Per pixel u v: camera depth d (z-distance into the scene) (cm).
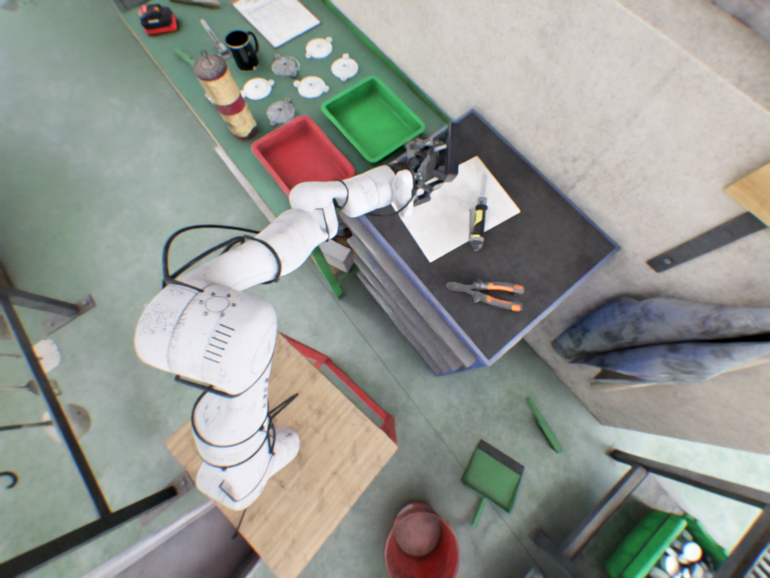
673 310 80.4
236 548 119.2
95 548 149.5
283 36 130.4
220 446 40.9
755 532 92.6
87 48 239.2
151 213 200.6
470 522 156.0
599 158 80.8
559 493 160.5
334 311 185.0
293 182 110.5
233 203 204.0
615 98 69.6
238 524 82.4
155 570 88.1
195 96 120.8
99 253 192.1
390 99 118.2
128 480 157.9
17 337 138.3
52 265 189.3
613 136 74.8
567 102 78.7
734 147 58.7
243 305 31.3
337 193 57.9
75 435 138.9
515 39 79.6
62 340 176.8
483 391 174.0
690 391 104.1
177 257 192.5
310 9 135.8
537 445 166.7
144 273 189.1
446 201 94.1
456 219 92.4
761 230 63.0
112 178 207.3
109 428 164.5
